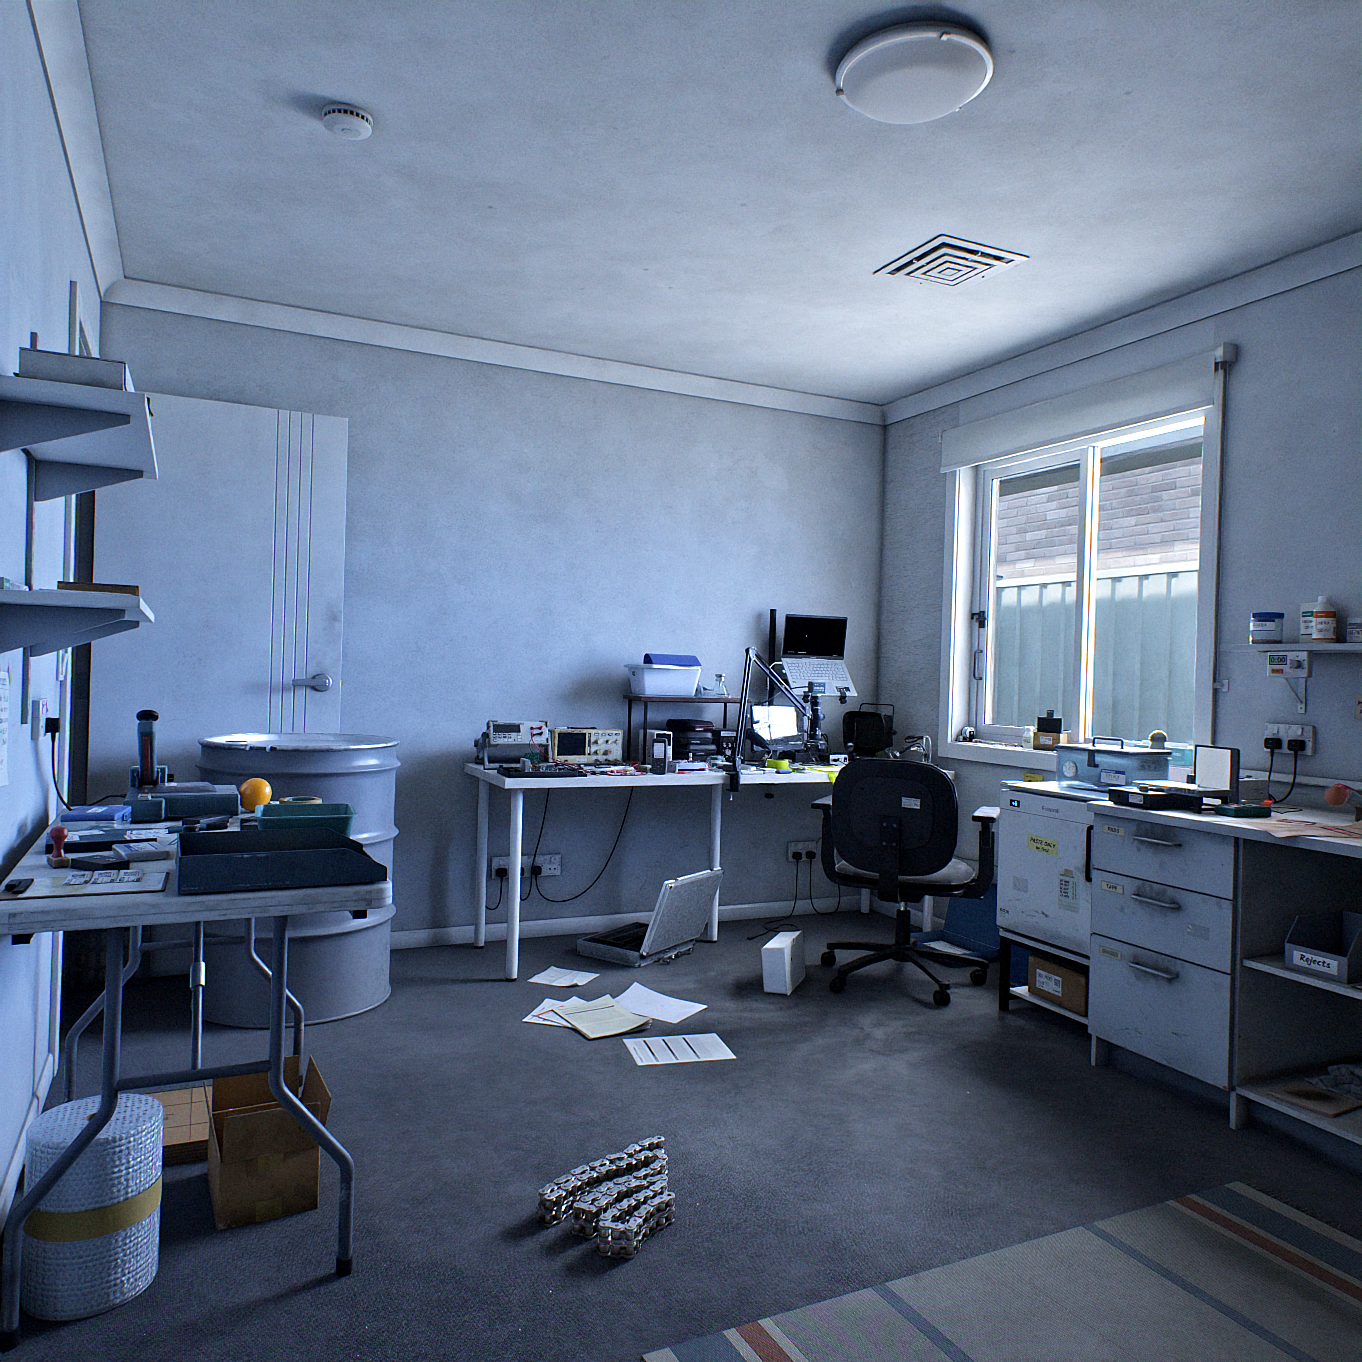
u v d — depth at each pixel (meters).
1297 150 2.544
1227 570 3.388
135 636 3.594
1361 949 2.492
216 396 3.808
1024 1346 1.767
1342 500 3.060
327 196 2.939
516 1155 2.400
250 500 3.743
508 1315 1.812
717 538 4.694
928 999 3.661
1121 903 2.979
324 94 2.416
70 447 1.997
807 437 4.888
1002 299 3.568
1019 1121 2.671
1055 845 3.336
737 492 4.734
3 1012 2.033
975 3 2.025
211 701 3.698
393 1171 2.309
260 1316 1.793
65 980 3.556
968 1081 2.925
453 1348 1.721
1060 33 2.111
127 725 3.588
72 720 3.545
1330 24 2.067
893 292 3.530
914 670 4.823
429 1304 1.837
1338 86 2.275
